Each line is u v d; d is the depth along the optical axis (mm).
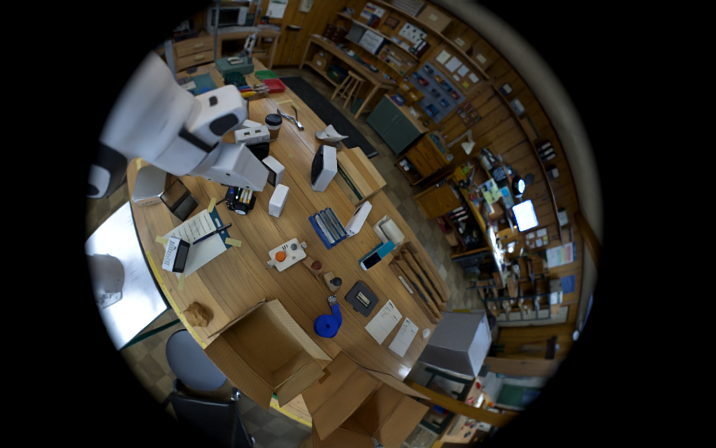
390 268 613
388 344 507
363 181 582
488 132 1520
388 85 1893
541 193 1274
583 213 699
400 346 521
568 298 1098
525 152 1243
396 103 1914
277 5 870
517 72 728
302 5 1013
